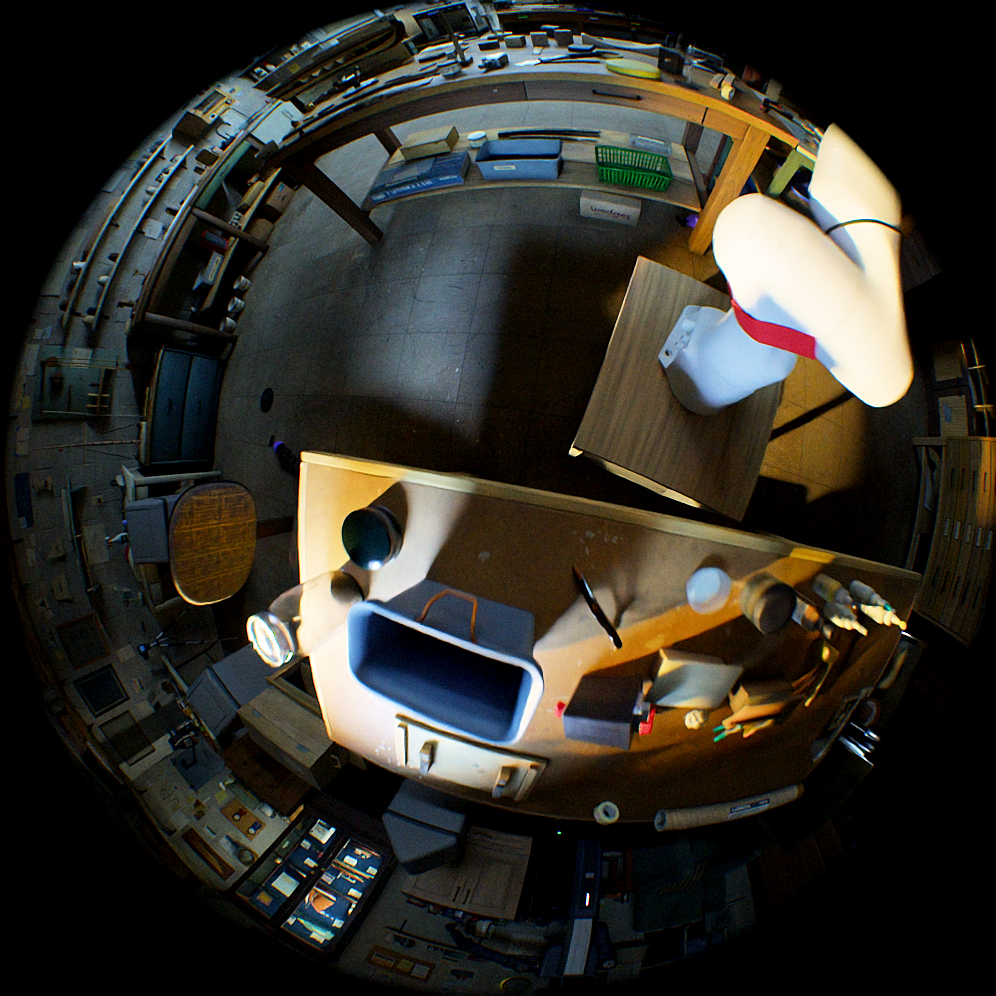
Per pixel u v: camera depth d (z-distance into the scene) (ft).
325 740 3.146
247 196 2.921
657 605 1.101
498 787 1.306
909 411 1.655
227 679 3.533
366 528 1.209
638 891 2.156
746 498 1.453
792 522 2.863
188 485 4.655
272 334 4.411
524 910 1.981
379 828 4.005
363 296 3.864
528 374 3.494
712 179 1.943
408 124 3.114
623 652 1.156
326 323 4.074
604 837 3.252
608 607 1.150
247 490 2.106
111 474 2.903
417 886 2.496
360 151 3.471
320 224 3.913
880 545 2.273
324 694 1.671
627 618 1.136
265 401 4.574
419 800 2.999
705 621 1.056
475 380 3.649
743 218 0.345
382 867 2.852
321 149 1.386
